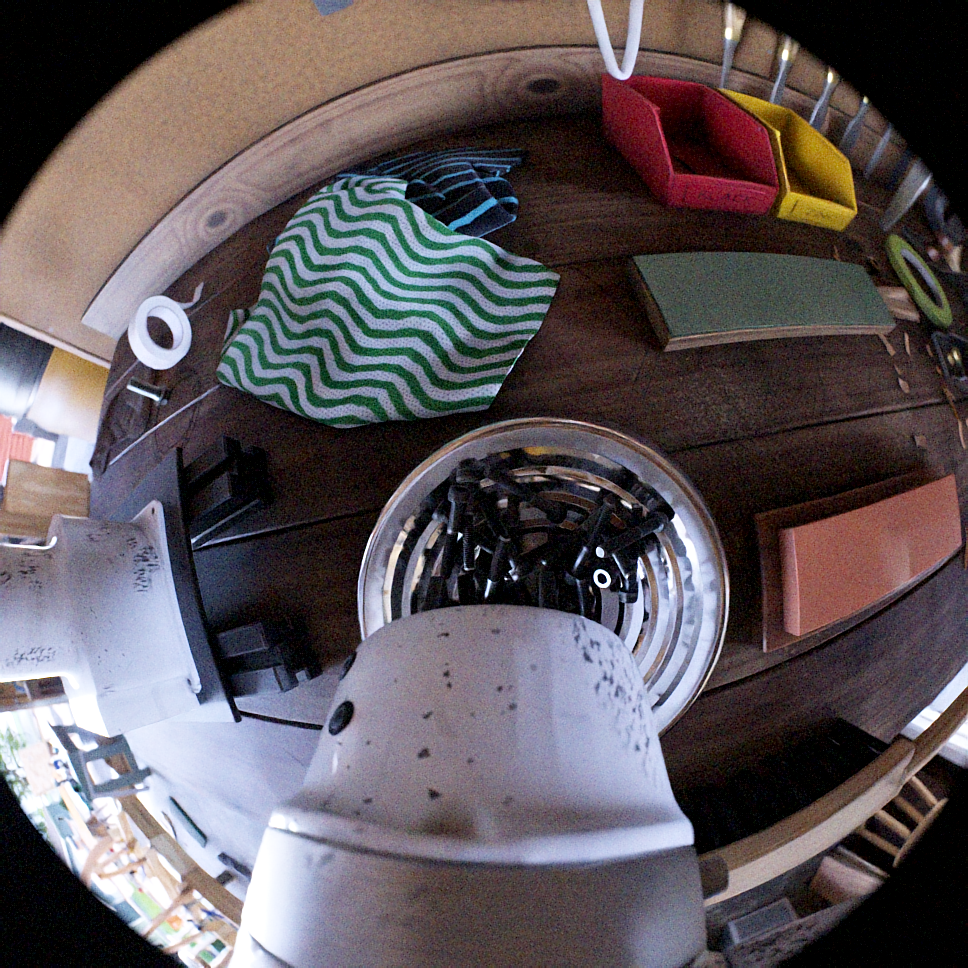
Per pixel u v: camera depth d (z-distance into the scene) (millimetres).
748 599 150
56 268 145
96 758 958
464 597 157
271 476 212
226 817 1200
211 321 256
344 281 184
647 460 140
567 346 184
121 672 106
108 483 276
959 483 104
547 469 156
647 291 165
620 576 153
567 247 192
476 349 188
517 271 190
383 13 78
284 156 207
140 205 171
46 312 185
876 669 117
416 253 188
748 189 144
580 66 147
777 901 517
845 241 146
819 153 106
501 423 154
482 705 53
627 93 125
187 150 145
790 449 152
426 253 189
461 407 179
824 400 149
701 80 128
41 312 176
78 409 607
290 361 205
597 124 206
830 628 134
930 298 113
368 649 73
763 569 137
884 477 132
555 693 55
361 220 173
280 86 128
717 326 152
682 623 136
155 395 240
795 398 154
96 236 160
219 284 265
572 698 55
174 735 215
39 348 356
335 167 246
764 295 147
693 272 158
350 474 199
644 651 143
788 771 115
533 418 151
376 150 238
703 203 169
